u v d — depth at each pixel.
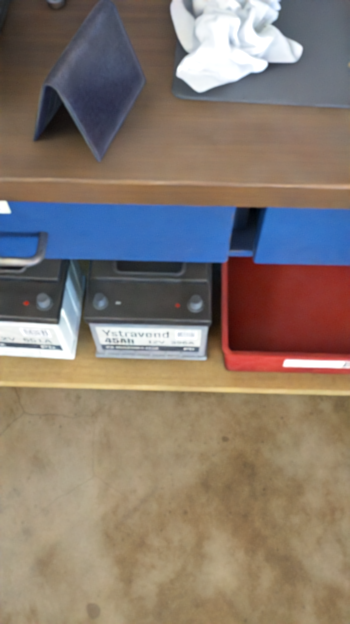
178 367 1.084
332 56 0.555
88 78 0.468
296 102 0.529
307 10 0.584
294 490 1.204
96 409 1.280
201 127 0.520
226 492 1.202
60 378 1.074
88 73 0.467
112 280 0.956
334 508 1.188
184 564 1.142
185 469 1.223
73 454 1.236
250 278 1.163
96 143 0.491
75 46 0.457
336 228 0.585
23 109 0.530
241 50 0.510
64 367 1.084
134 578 1.131
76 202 0.521
